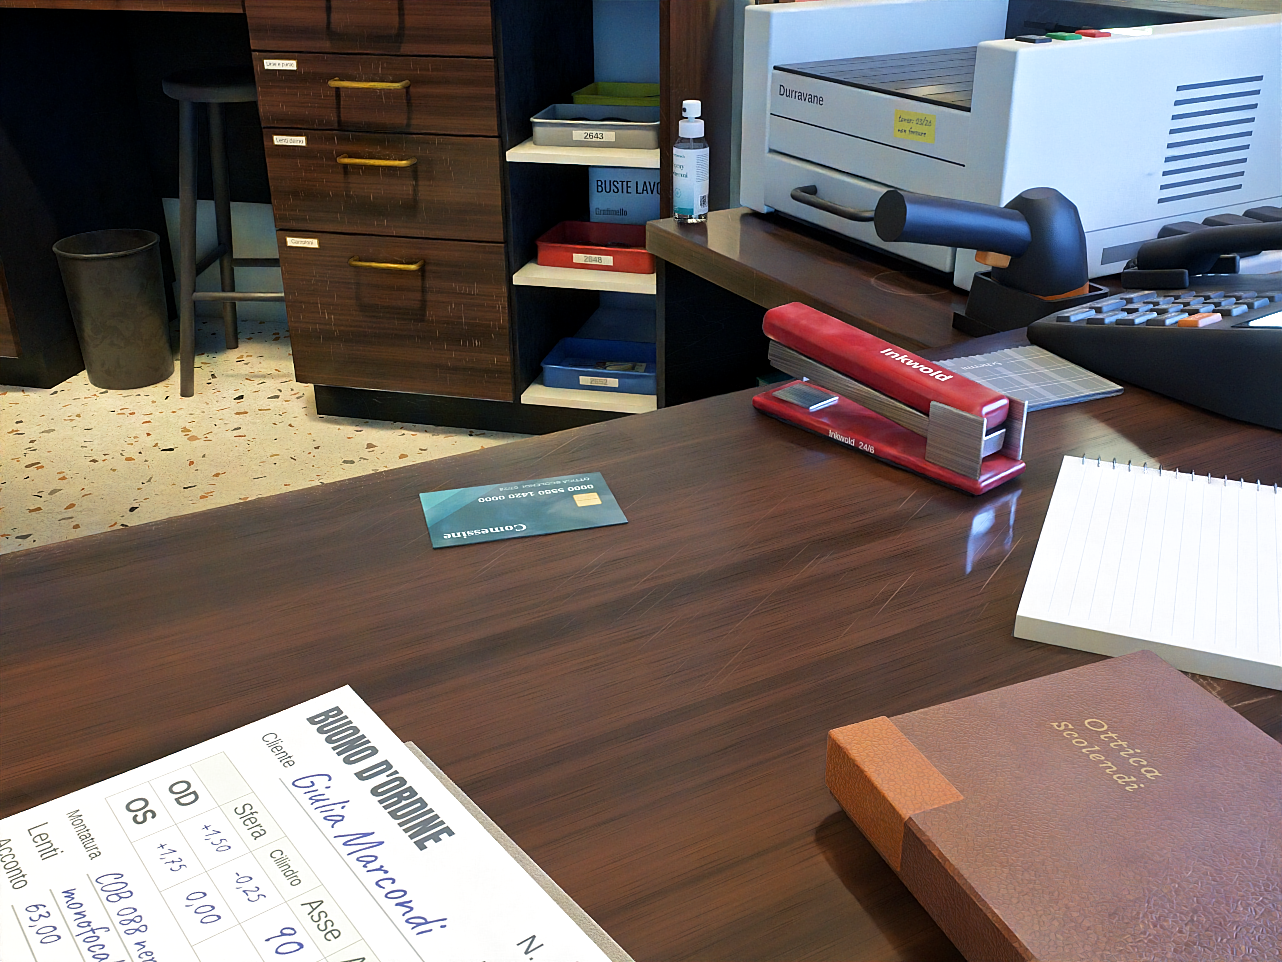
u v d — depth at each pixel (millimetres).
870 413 655
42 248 2695
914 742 380
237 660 473
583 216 2700
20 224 2625
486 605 507
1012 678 459
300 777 389
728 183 2712
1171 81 1002
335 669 467
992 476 588
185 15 2840
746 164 1249
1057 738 382
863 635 485
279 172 2338
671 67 2101
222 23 2827
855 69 1152
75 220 2786
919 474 608
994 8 1284
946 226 836
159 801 380
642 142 2228
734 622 494
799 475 611
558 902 357
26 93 2607
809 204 1117
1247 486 572
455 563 537
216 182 2760
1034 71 930
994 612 499
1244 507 554
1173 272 795
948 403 587
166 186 3030
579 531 562
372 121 2254
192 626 495
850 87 1094
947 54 1236
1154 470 587
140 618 500
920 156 1034
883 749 377
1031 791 360
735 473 614
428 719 440
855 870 373
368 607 506
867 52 1229
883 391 616
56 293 2750
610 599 510
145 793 383
